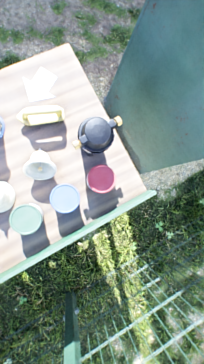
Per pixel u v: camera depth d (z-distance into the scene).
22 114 0.685
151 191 0.745
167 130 1.059
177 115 0.932
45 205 0.748
